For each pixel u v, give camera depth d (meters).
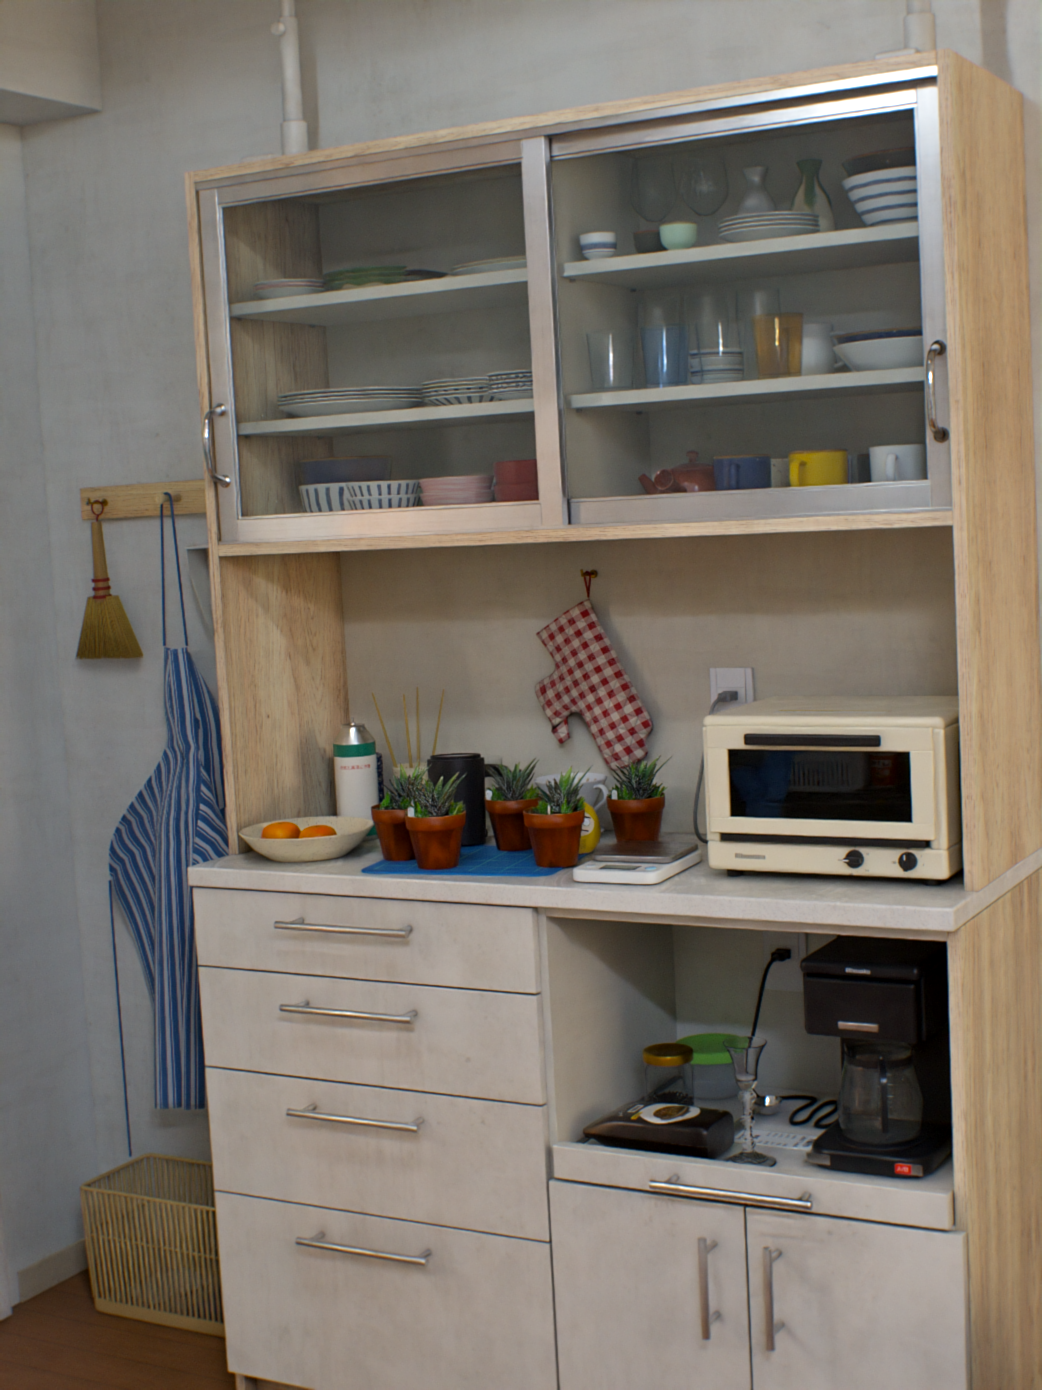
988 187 2.546
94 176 3.512
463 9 3.113
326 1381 2.981
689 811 3.055
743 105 2.562
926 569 2.828
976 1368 2.508
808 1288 2.568
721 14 2.905
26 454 3.602
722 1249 2.624
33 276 3.607
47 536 3.652
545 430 2.737
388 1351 2.916
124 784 3.633
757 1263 2.601
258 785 3.122
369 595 3.300
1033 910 2.745
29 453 3.609
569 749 3.146
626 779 2.920
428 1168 2.844
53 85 3.373
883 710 2.614
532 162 2.700
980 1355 2.524
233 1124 3.013
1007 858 2.625
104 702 3.635
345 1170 2.918
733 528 2.610
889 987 2.555
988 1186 2.551
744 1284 2.614
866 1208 2.516
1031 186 2.713
